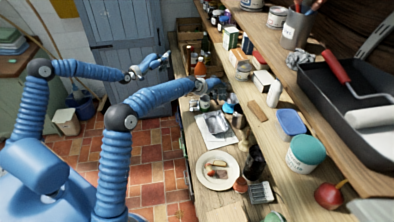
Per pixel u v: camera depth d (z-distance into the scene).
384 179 0.390
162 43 1.945
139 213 1.868
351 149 0.422
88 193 0.866
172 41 2.218
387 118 0.445
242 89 1.030
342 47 0.670
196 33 1.990
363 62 0.565
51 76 0.935
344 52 0.665
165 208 1.902
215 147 1.290
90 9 1.635
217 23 1.498
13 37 1.960
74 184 0.863
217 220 0.828
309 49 0.714
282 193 0.675
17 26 2.016
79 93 2.486
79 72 1.024
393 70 0.550
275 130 0.853
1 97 1.964
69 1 1.917
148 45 1.936
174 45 2.160
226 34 1.232
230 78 1.090
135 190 2.016
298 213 0.628
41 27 2.124
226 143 1.310
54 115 2.287
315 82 0.538
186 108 1.533
